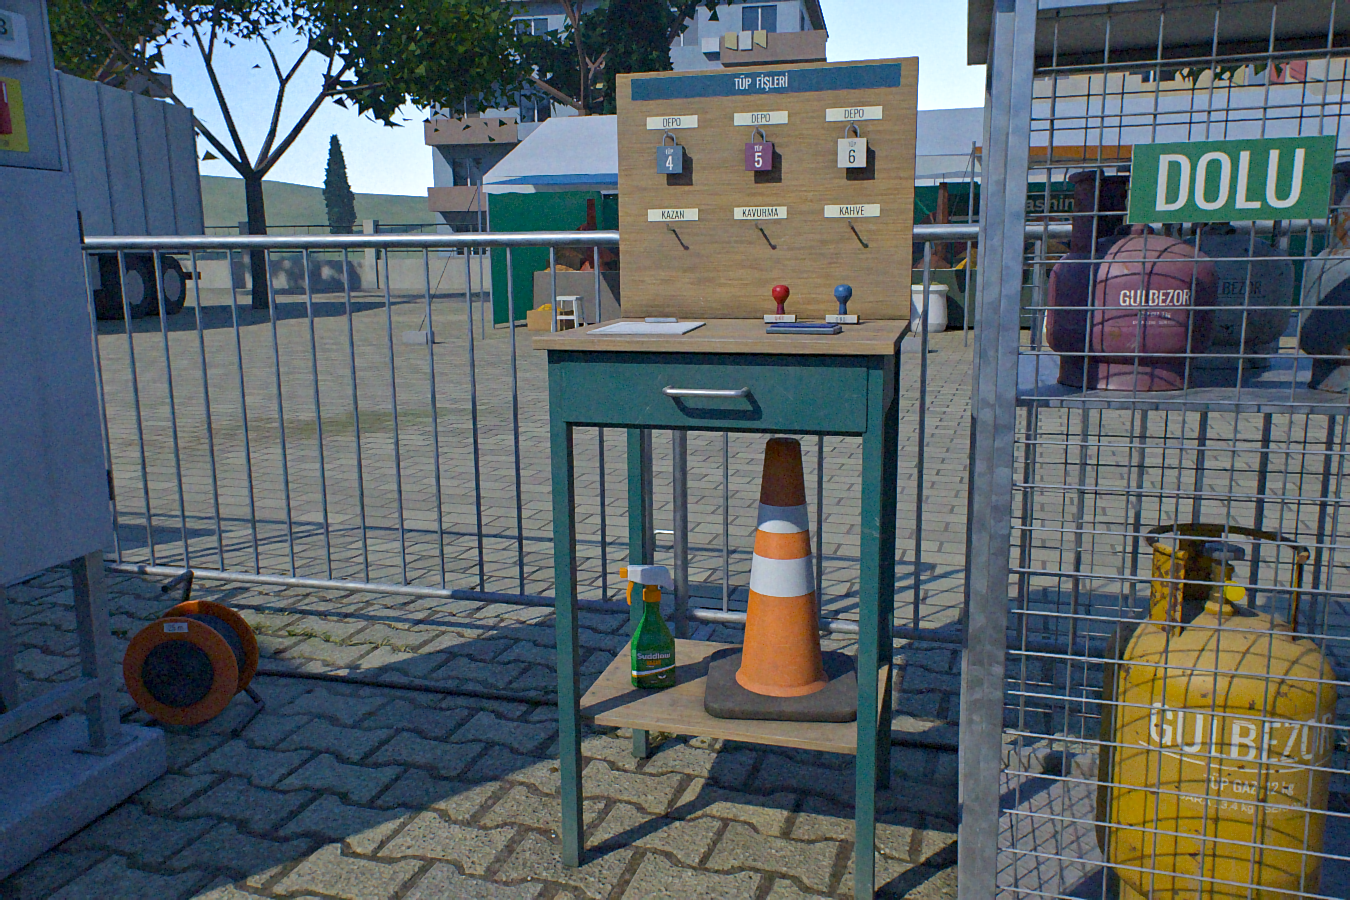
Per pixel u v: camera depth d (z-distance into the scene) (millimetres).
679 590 2618
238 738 2319
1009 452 1292
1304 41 1734
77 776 1956
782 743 1704
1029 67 1212
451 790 2073
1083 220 1400
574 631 1743
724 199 1966
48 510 1863
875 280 1918
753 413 1583
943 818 1961
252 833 1942
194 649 2275
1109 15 1191
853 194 1902
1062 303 1415
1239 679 1438
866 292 1926
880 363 1522
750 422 1586
